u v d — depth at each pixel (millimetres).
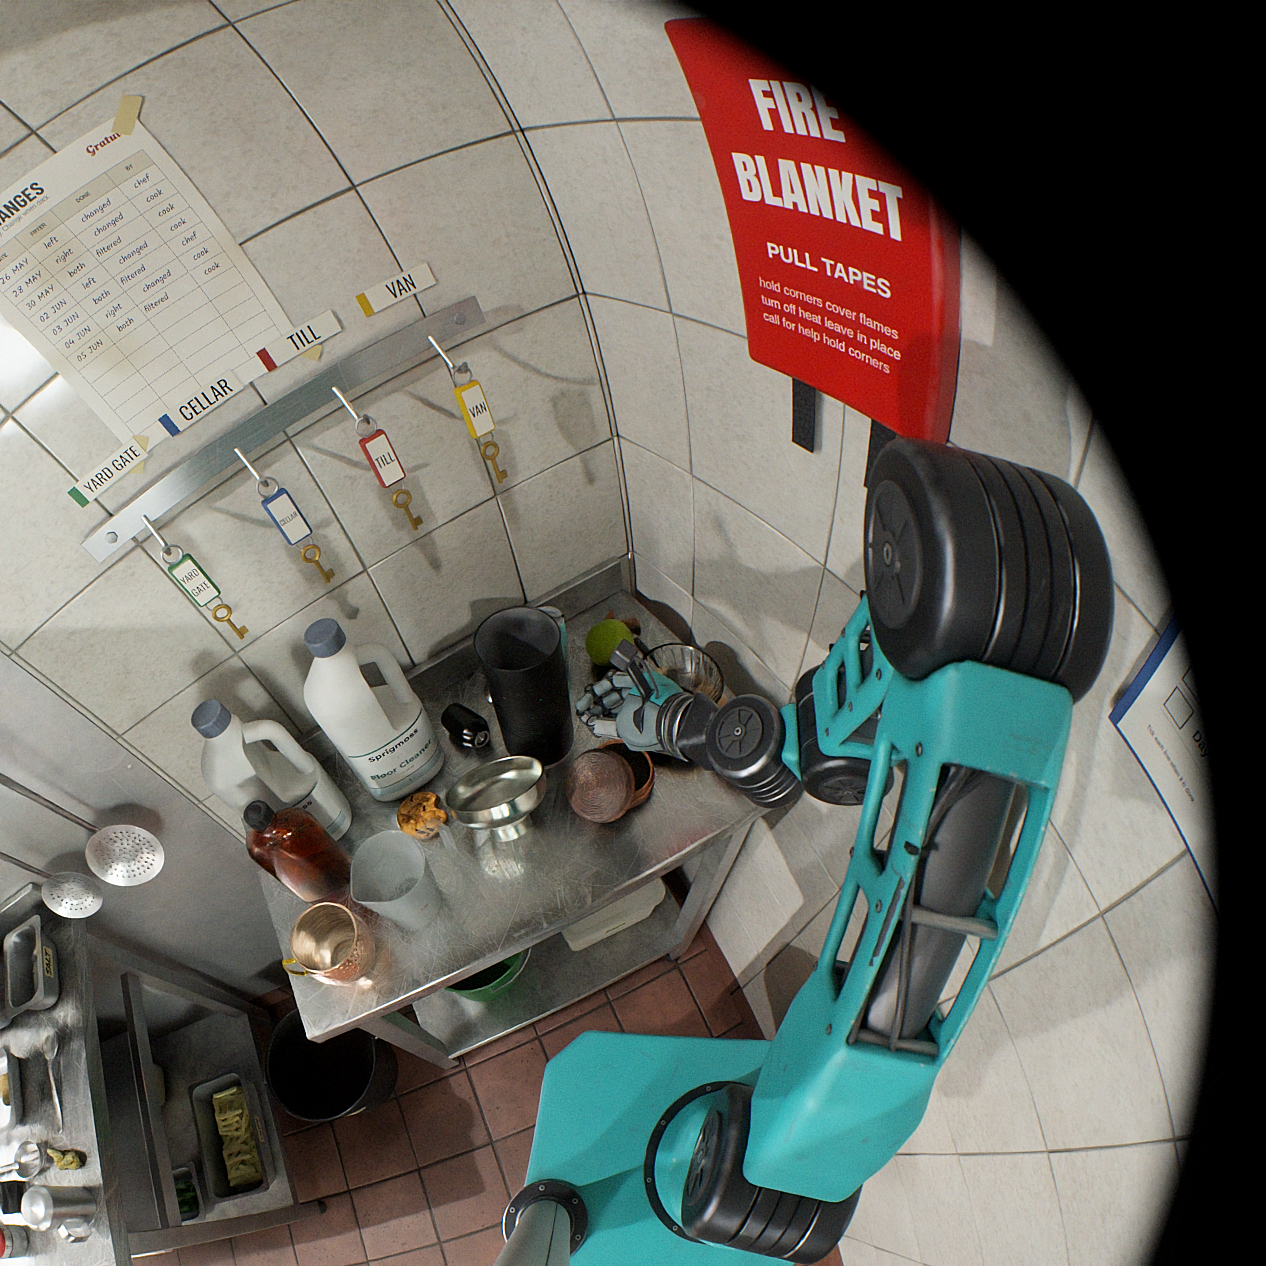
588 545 617
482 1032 1204
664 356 300
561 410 451
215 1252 1566
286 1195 1324
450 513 575
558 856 625
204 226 286
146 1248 854
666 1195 358
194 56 133
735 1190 238
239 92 168
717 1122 282
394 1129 1422
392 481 480
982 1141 222
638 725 422
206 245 302
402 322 376
